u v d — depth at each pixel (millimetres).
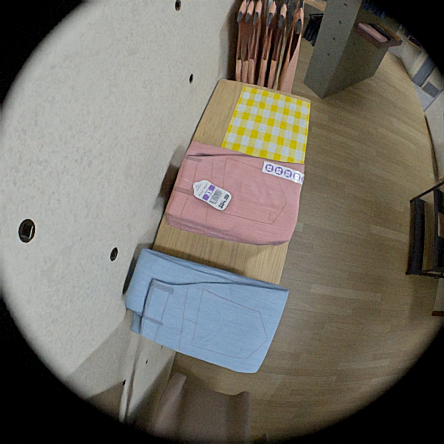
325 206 1946
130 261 503
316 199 1967
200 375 1488
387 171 2059
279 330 1621
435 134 2067
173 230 627
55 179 220
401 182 2019
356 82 2460
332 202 1957
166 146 557
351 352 1498
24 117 140
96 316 362
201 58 575
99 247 359
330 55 1766
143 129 418
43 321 201
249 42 704
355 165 2076
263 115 747
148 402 843
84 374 290
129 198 440
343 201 1958
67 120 212
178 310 422
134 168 430
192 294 436
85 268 320
